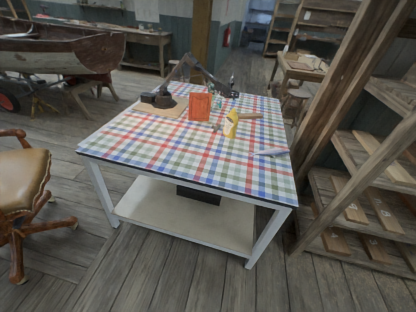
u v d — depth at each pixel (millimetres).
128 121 1260
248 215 1435
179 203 1470
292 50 6966
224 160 1022
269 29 7226
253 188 879
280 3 6695
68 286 1194
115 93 3285
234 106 1590
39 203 1495
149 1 4128
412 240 1079
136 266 1314
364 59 1076
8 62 2193
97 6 4286
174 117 1333
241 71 5593
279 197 849
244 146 1141
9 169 1051
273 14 6926
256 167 998
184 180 906
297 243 1360
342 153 1150
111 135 1119
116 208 1391
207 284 1264
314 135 1427
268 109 1598
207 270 1330
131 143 1074
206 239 1262
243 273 1334
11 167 1065
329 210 1070
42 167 1121
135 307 1140
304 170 1541
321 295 1267
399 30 908
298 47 7356
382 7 934
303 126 1436
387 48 959
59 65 2183
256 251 1161
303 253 1480
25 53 2065
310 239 1251
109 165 1004
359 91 1104
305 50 7050
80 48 2110
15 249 1208
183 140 1139
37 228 1347
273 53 7347
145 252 1391
